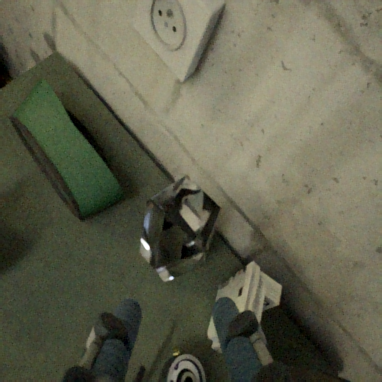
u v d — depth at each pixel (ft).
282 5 0.958
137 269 1.443
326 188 1.199
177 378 1.237
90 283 1.346
